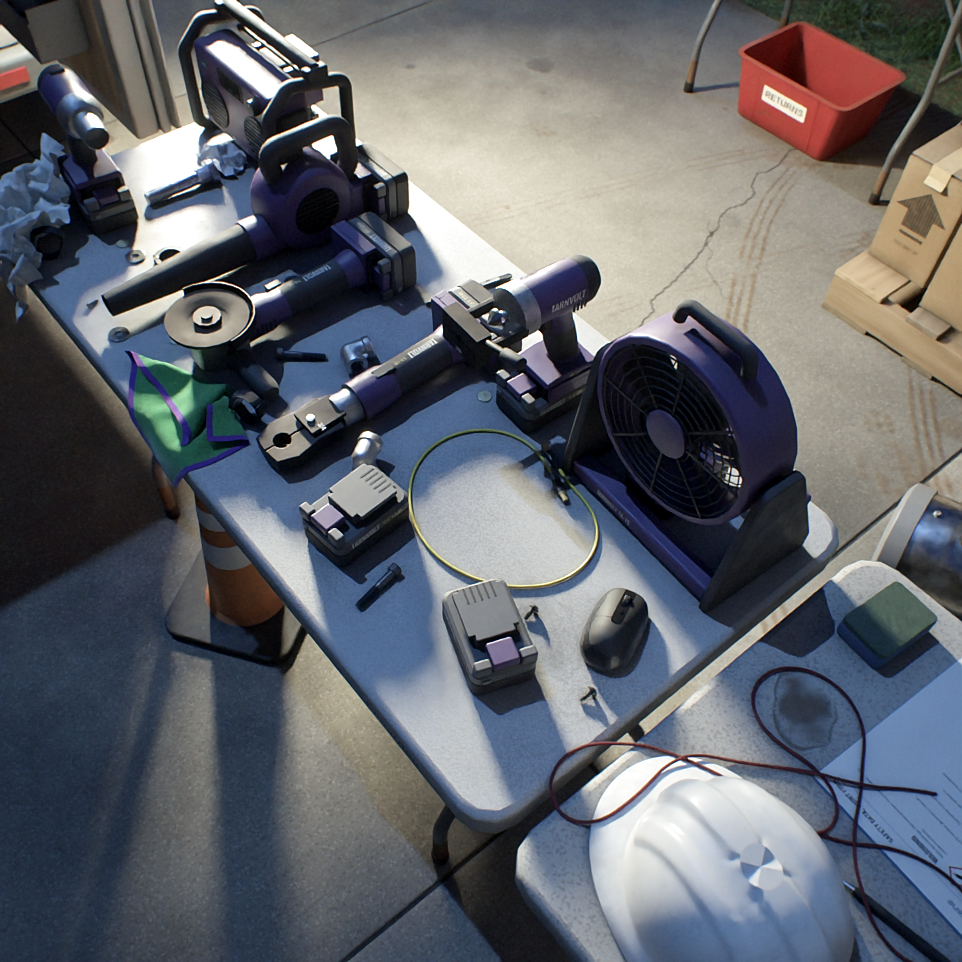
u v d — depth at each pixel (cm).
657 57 330.8
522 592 118.0
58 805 174.9
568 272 117.7
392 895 167.0
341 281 143.7
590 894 97.2
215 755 181.1
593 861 98.4
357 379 130.6
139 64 194.7
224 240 146.1
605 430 126.5
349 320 145.5
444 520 124.1
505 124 305.1
